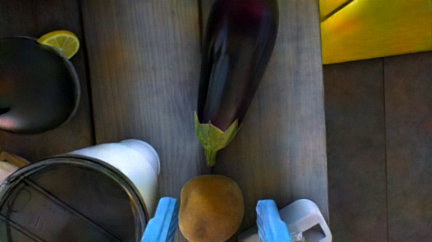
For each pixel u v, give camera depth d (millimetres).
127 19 363
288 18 388
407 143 1218
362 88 1174
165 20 369
